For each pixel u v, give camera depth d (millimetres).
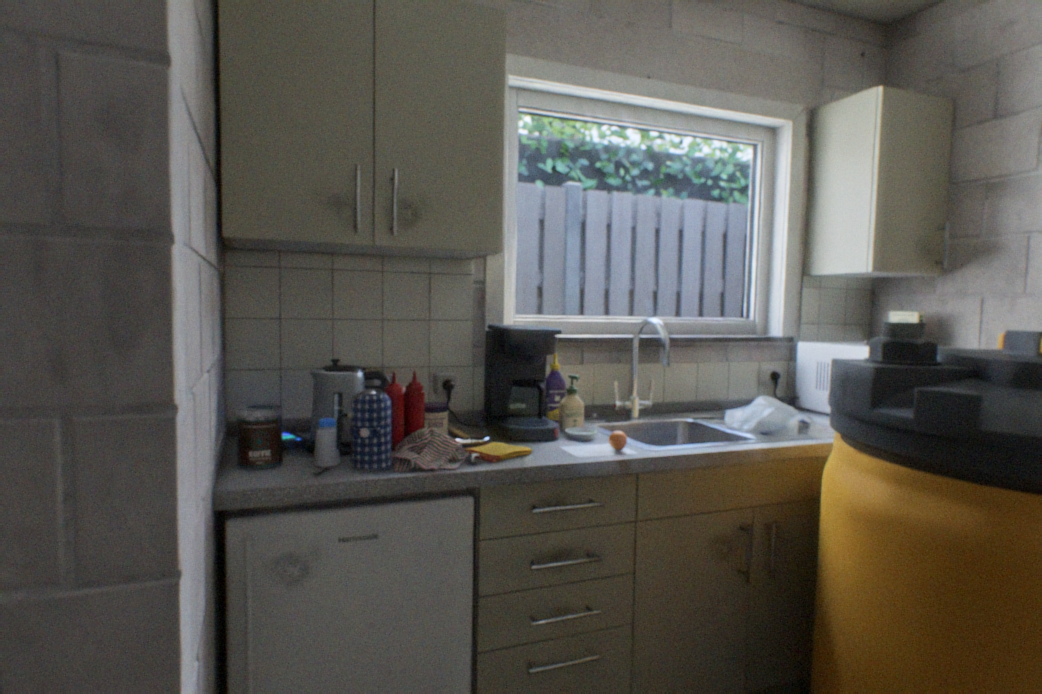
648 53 2305
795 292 2614
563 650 1697
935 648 1264
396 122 1680
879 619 1374
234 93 1535
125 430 780
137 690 806
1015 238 2260
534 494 1632
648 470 1706
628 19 2265
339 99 1624
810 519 1989
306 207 1614
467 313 2120
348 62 1625
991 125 2330
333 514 1435
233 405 1877
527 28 2130
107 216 756
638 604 1775
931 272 2464
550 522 1654
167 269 784
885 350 1465
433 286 2071
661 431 2260
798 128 2557
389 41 1659
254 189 1567
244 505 1340
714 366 2507
